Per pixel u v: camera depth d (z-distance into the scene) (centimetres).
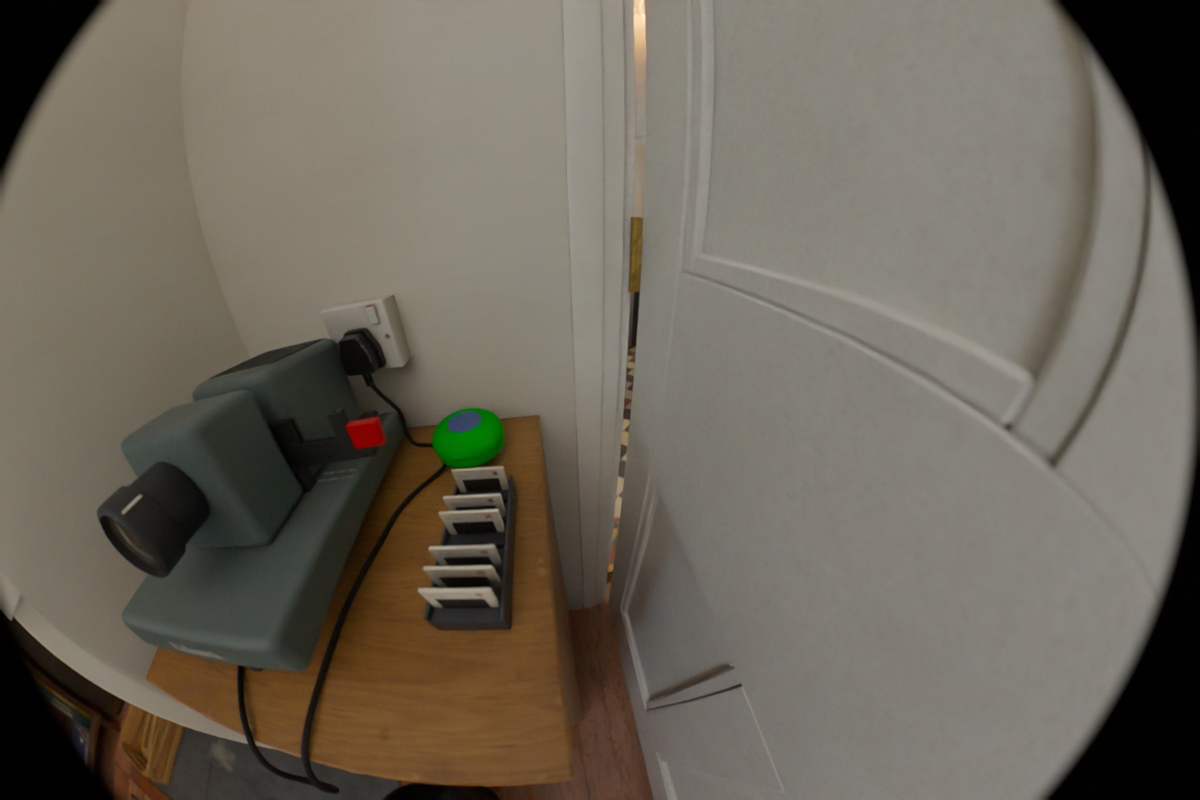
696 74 15.0
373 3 13.3
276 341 29.9
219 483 11.5
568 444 47.1
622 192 28.1
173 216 15.4
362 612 17.6
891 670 6.3
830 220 10.4
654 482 36.0
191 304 20.1
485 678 14.9
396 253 28.3
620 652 71.5
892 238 7.7
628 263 33.4
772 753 11.2
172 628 6.7
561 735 12.0
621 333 38.2
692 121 17.4
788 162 11.7
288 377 19.6
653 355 32.5
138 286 12.8
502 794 39.6
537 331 36.2
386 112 20.4
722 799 16.5
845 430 10.2
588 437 44.8
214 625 8.2
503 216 28.5
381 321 28.9
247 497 13.3
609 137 24.9
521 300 33.8
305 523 16.8
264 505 14.7
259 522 13.8
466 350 36.0
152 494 7.8
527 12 17.2
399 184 24.6
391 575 20.8
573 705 22.6
